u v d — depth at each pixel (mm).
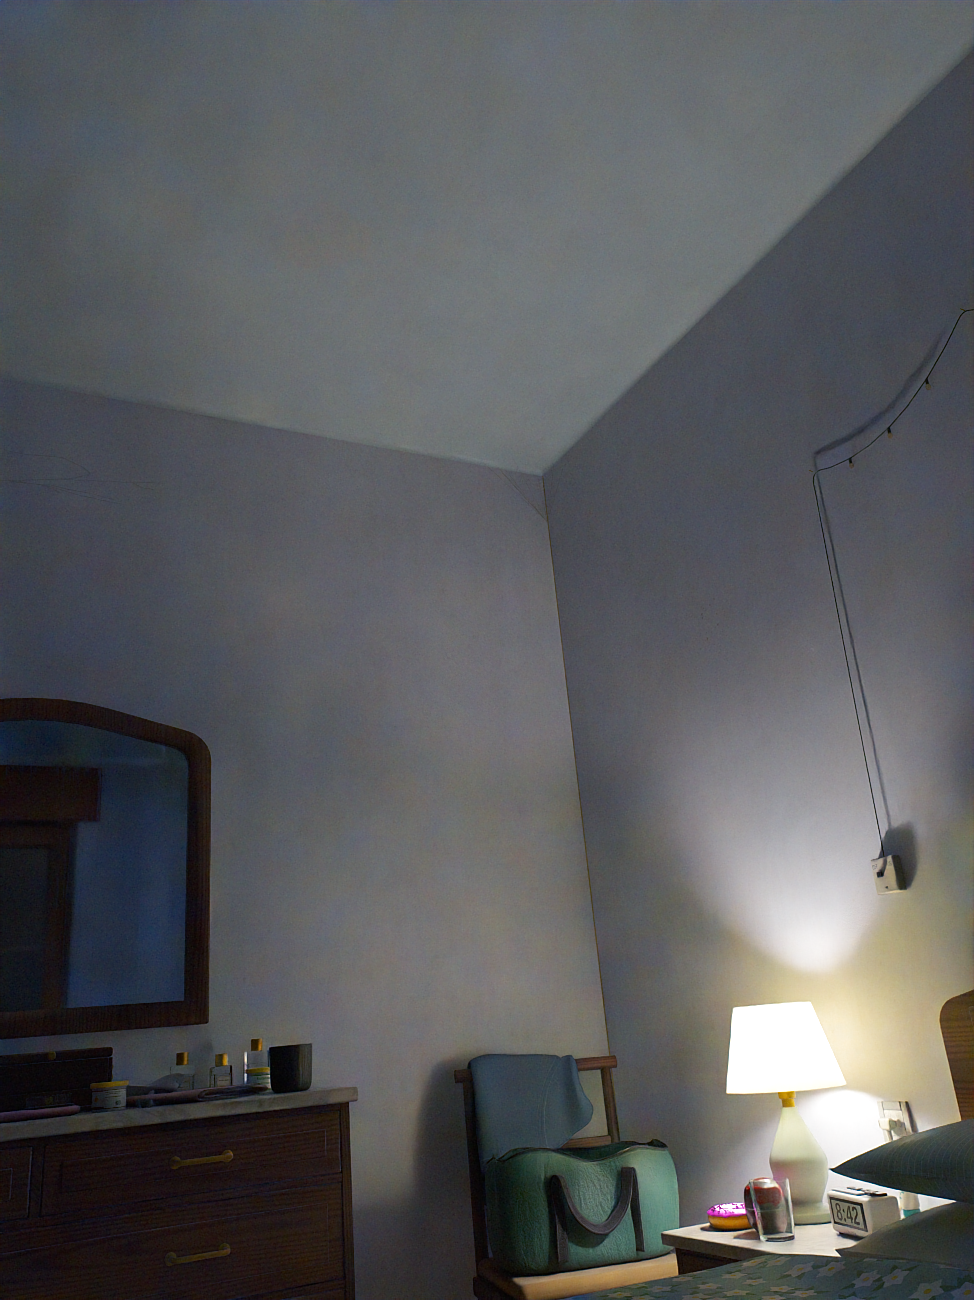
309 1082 2238
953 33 2177
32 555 2795
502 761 3207
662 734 2931
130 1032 2508
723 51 2165
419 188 2432
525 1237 2319
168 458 3066
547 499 3625
